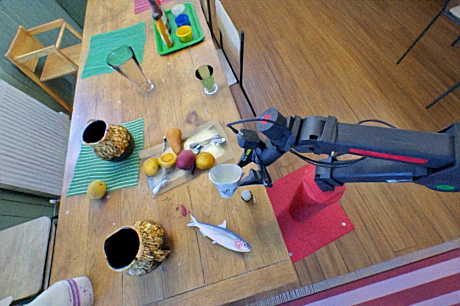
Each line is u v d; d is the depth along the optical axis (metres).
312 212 0.911
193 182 0.792
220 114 0.911
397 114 1.548
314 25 2.122
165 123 0.944
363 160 0.515
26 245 1.035
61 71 1.713
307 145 0.428
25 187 1.344
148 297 0.649
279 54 2.033
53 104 1.888
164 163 0.783
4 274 0.989
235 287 0.620
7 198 1.308
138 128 0.958
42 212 1.488
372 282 1.144
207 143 0.856
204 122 0.907
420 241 1.190
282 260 0.629
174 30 1.240
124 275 0.690
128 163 0.883
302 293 1.179
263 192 0.728
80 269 0.725
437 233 1.192
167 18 1.261
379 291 1.122
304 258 1.254
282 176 1.498
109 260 0.552
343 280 1.171
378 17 2.015
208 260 0.665
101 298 0.672
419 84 1.623
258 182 0.532
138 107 1.019
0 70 1.523
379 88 1.670
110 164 0.898
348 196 1.361
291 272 0.611
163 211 0.763
